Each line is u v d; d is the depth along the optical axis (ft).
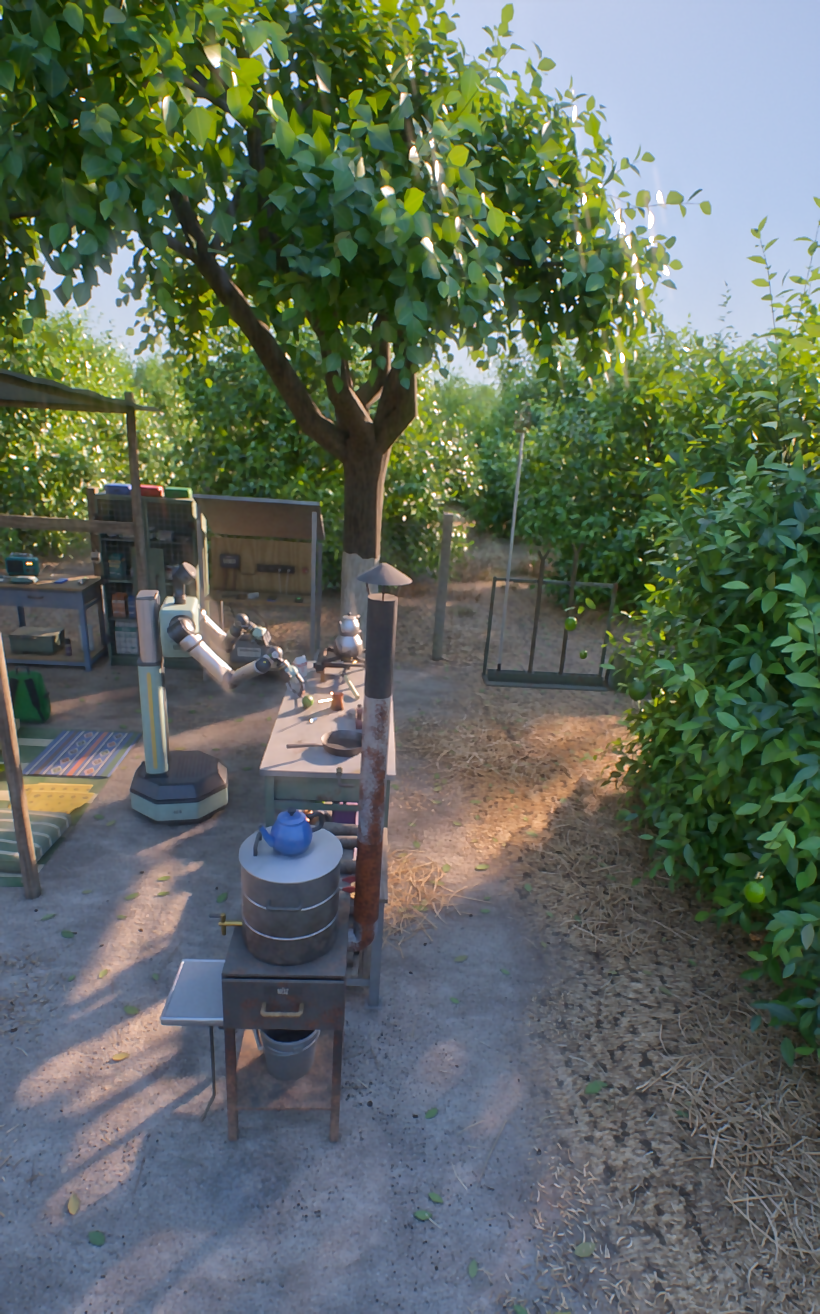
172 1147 7.370
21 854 10.539
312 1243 6.619
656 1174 7.449
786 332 13.247
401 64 14.540
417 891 11.627
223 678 11.897
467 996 9.591
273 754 10.529
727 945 10.923
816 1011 8.490
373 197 10.180
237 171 10.444
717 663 10.385
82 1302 6.049
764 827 10.092
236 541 19.571
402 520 31.216
